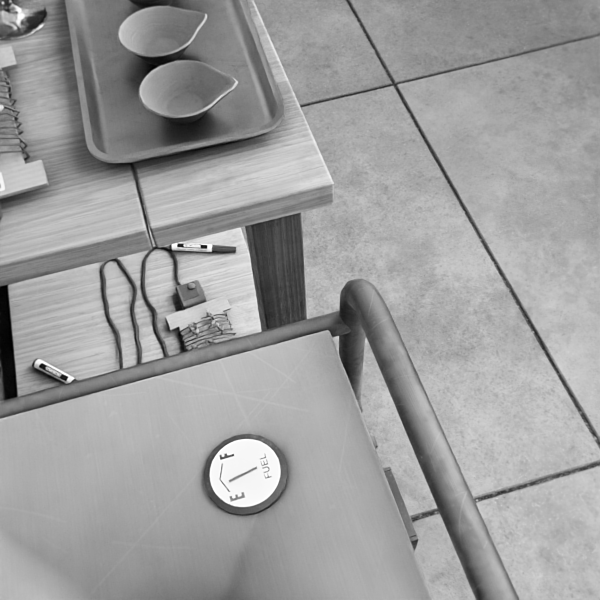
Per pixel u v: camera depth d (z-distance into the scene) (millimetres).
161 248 1384
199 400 564
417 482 1311
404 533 502
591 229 1609
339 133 1809
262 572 492
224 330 1262
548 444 1341
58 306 1324
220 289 1330
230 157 668
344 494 519
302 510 514
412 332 1484
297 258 754
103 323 1300
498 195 1675
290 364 579
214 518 513
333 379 570
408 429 512
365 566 491
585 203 1651
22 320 1311
